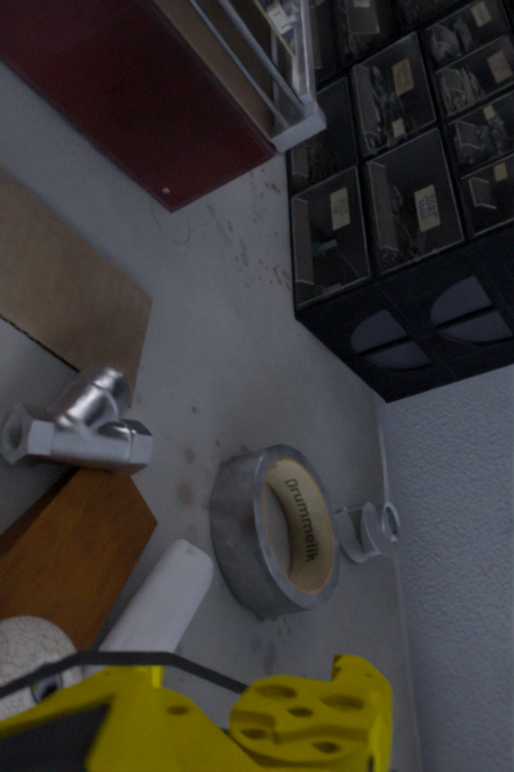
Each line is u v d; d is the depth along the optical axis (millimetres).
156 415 376
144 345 386
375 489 602
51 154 370
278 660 401
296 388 532
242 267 519
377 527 516
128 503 328
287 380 523
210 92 371
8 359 301
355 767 87
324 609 463
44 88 368
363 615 508
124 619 279
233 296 493
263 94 382
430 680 558
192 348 427
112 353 356
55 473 303
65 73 361
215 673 119
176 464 377
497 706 521
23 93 366
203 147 403
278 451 413
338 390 601
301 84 399
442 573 590
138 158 409
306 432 523
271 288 550
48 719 70
